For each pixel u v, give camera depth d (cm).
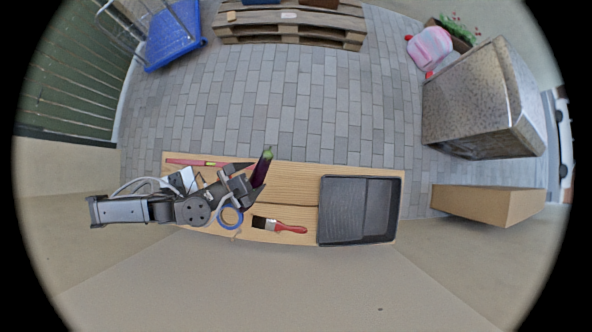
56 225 27.2
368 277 51.4
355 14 104.7
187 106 130.2
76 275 17.0
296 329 28.9
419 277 45.8
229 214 68.2
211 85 130.9
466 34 111.1
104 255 33.3
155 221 30.8
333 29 116.5
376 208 68.4
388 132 130.5
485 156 97.6
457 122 85.3
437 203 119.2
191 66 131.5
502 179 130.3
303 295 42.7
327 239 63.3
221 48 132.2
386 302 36.4
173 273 41.4
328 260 65.7
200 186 68.5
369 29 134.2
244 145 129.3
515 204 49.2
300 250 74.6
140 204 30.0
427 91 120.5
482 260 42.3
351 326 29.1
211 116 130.0
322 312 35.2
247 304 36.3
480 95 63.3
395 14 135.8
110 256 34.7
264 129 129.8
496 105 51.5
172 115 129.8
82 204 59.7
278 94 130.9
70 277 14.5
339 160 129.4
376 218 68.3
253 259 62.2
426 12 117.8
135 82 130.9
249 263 58.7
